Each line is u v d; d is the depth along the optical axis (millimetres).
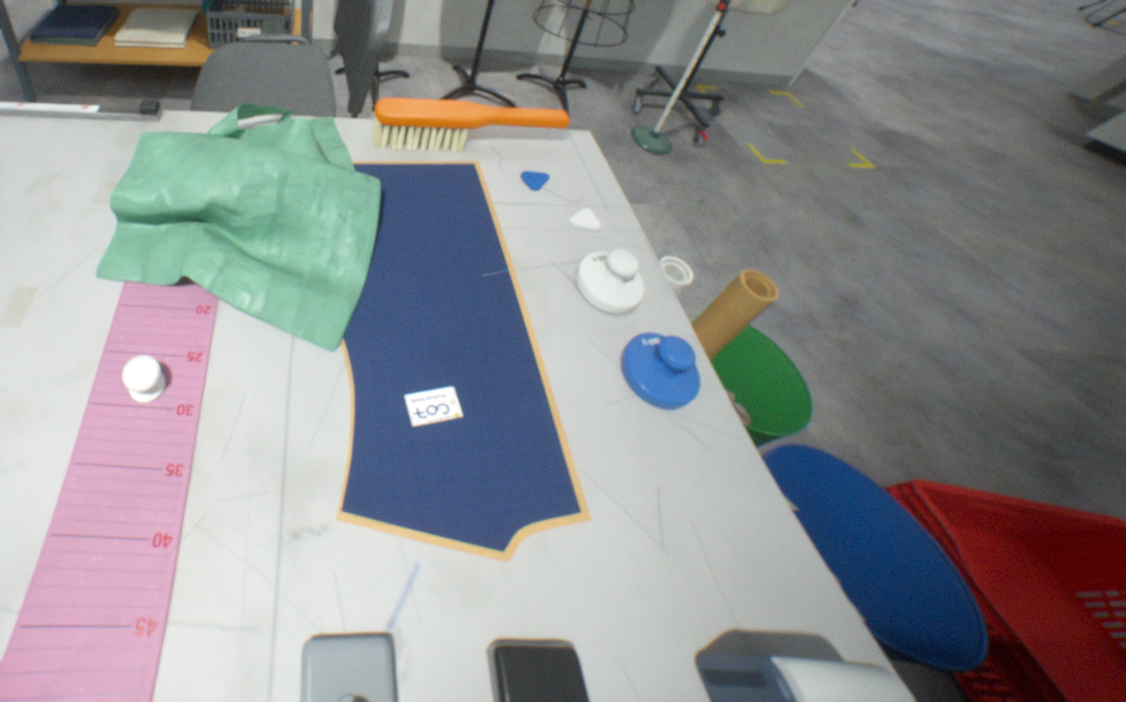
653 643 320
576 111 2413
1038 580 1097
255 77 1608
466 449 412
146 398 423
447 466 401
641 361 461
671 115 2452
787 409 1015
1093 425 1387
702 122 2221
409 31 2597
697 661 311
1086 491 1257
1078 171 2320
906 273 1758
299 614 323
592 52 2665
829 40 3347
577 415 439
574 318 517
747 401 1129
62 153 655
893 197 2087
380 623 321
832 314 1601
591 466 405
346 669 286
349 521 368
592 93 2545
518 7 2503
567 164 701
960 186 2176
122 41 2133
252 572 340
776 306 1615
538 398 447
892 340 1538
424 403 441
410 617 325
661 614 331
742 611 335
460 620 324
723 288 1665
